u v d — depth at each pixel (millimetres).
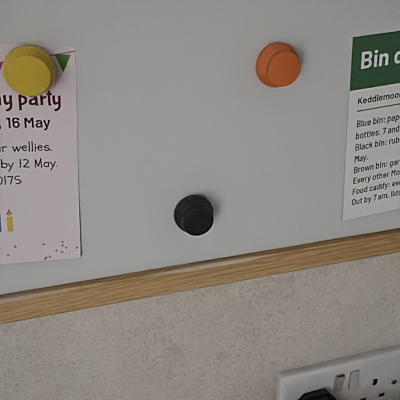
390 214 449
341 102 387
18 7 299
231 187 391
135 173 364
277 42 349
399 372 555
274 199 407
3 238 355
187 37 334
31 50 303
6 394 431
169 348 460
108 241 381
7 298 371
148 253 395
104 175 358
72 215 362
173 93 347
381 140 412
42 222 358
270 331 487
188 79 346
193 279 409
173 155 366
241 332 477
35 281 378
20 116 324
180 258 405
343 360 529
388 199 439
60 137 337
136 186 368
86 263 383
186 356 470
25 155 336
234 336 477
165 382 477
